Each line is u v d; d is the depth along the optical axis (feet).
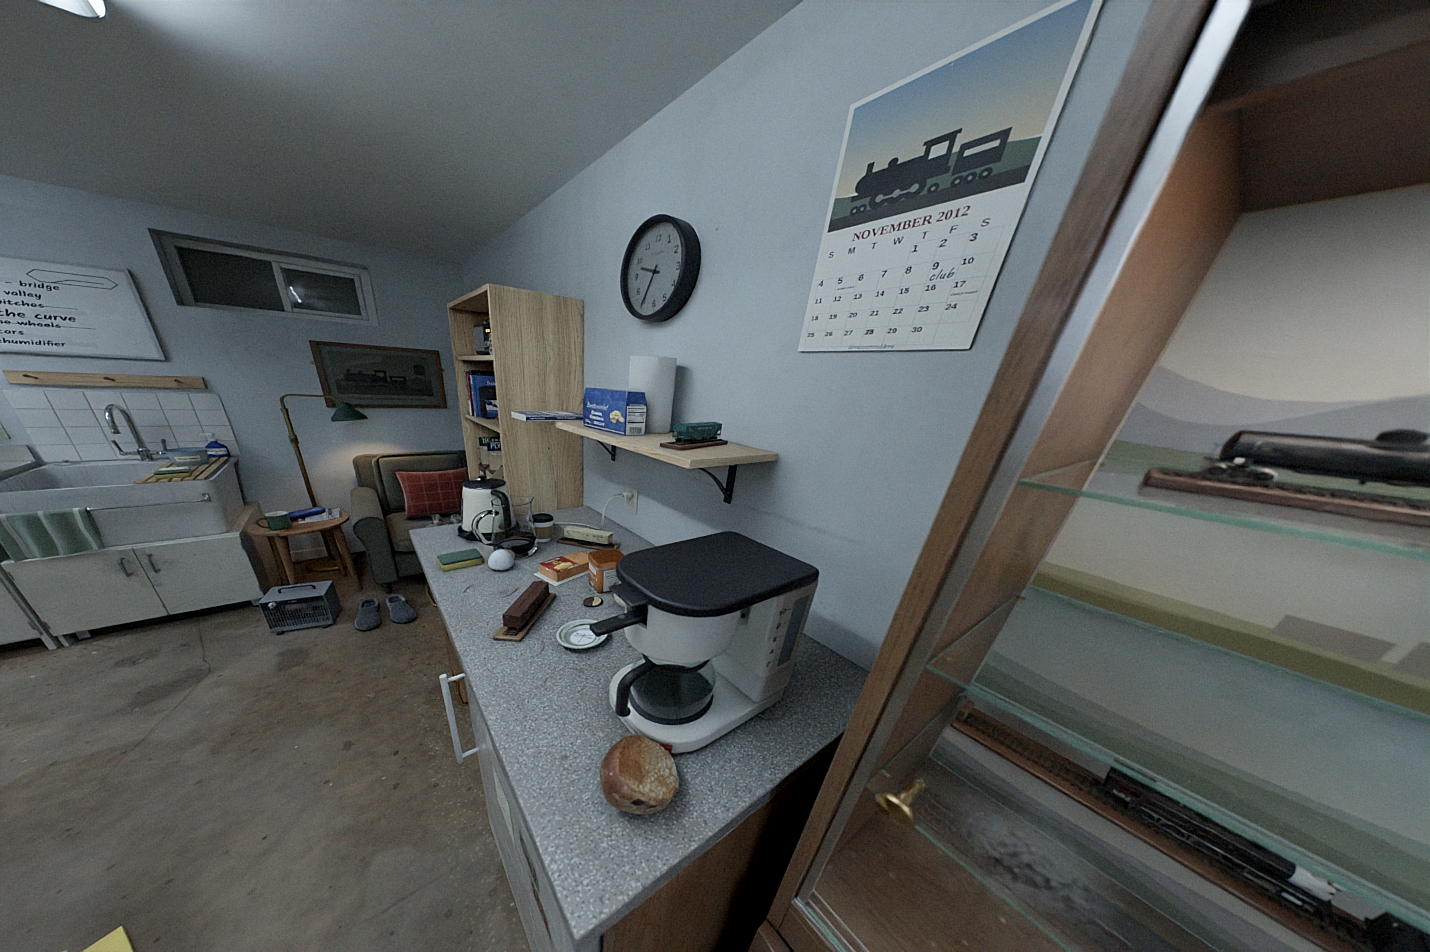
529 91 2.900
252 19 2.427
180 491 5.599
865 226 2.046
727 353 2.960
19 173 4.907
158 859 3.318
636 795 1.506
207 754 4.205
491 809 3.175
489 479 4.158
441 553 3.752
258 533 6.127
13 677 5.008
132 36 2.619
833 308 2.256
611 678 2.335
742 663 2.085
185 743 4.308
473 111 3.167
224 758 4.175
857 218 2.068
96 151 4.220
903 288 1.965
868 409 2.232
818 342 2.364
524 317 4.180
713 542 2.130
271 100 3.189
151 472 5.781
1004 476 0.822
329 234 6.552
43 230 5.273
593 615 2.935
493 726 1.973
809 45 2.110
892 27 1.819
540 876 1.799
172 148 4.056
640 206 3.407
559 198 4.443
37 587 5.169
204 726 4.516
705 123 2.722
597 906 1.329
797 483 2.696
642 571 1.761
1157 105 0.585
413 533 4.154
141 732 4.399
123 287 5.776
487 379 5.487
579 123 3.235
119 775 3.946
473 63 2.667
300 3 2.296
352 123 3.431
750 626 1.897
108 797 3.748
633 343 3.869
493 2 2.213
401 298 7.580
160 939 2.870
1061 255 0.687
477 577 3.364
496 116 3.212
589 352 4.577
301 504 7.974
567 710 2.094
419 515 7.786
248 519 6.731
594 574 3.183
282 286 6.964
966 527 0.890
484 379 5.466
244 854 3.387
